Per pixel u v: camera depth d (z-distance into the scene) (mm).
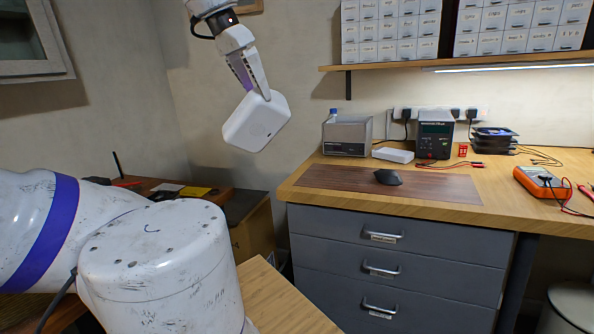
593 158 891
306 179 879
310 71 1264
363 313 899
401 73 1133
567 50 795
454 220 666
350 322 935
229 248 344
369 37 965
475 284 722
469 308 754
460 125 1125
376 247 792
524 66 843
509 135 941
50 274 329
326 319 506
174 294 274
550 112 1005
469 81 1059
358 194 761
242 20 1291
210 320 311
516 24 807
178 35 1443
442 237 707
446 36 1033
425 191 751
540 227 604
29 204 313
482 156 971
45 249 315
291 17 1207
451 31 968
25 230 302
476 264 704
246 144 631
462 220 659
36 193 322
